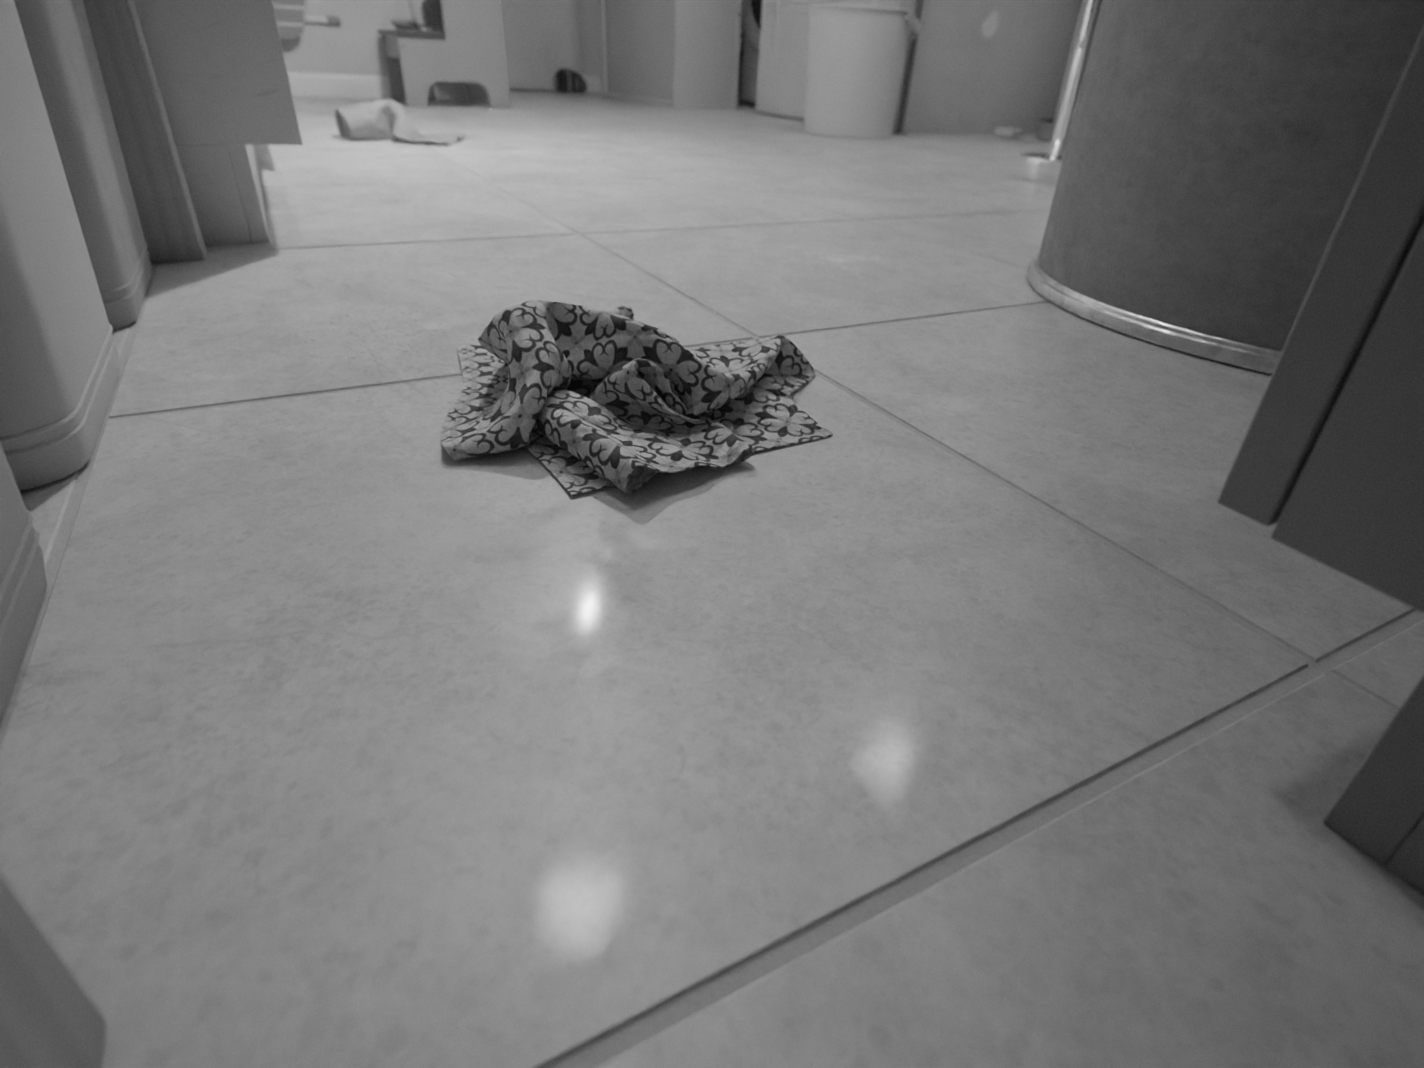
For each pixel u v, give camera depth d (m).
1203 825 0.245
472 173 1.418
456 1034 0.183
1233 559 0.383
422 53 2.741
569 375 0.472
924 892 0.220
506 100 2.937
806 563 0.362
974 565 0.368
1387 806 0.230
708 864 0.224
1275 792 0.257
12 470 0.374
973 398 0.557
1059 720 0.281
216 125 0.798
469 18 2.758
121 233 0.602
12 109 0.383
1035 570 0.366
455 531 0.371
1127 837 0.239
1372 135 0.547
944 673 0.300
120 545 0.348
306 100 2.841
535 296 0.732
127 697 0.269
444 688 0.281
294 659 0.290
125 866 0.215
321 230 0.937
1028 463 0.467
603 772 0.251
